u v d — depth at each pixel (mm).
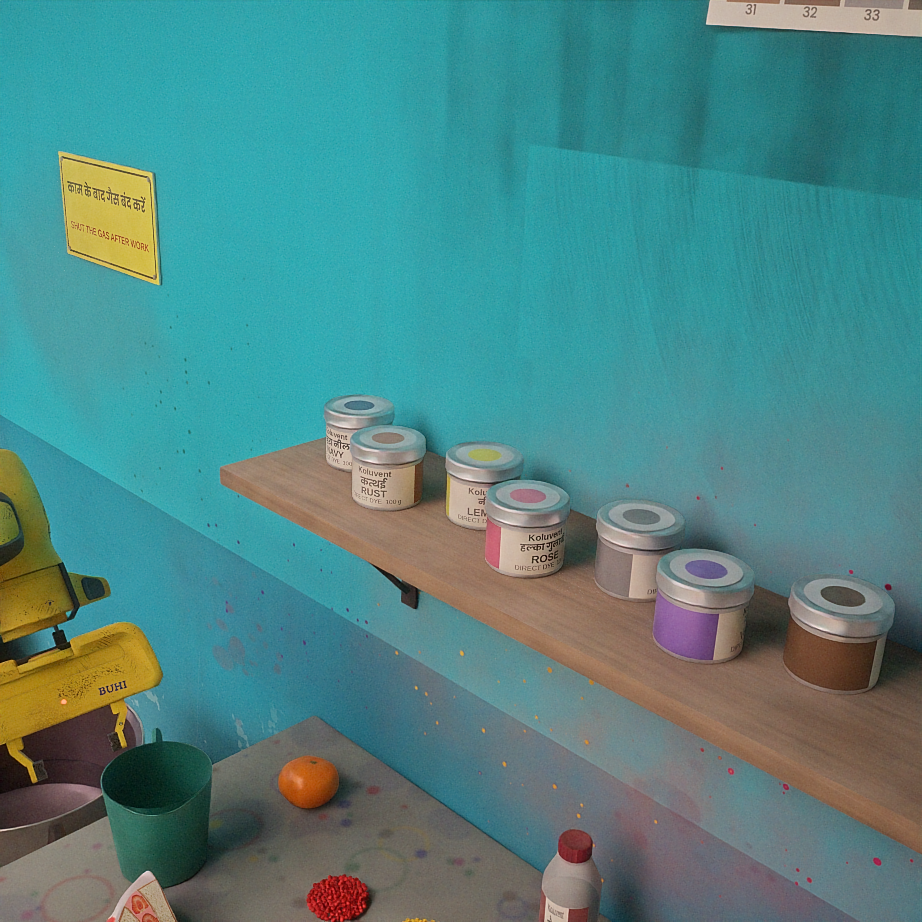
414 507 1088
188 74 1386
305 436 1392
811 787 733
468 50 1056
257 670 1613
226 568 1607
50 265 1774
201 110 1384
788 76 840
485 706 1268
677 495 1006
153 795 1278
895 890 943
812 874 1000
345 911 1183
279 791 1371
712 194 909
